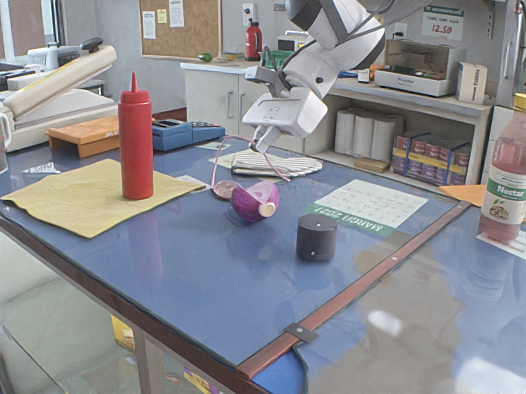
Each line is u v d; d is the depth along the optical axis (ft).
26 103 3.646
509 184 2.070
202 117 9.284
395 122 7.448
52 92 3.768
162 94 12.239
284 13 8.725
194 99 9.248
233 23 9.704
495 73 6.410
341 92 6.987
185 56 11.048
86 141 3.386
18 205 2.703
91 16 12.920
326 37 2.387
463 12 6.357
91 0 12.702
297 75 2.650
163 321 1.745
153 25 11.395
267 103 2.867
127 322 1.995
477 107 5.576
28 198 2.798
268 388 1.461
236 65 8.420
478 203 3.359
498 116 5.684
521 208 2.115
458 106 5.642
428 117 7.468
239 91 8.355
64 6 12.250
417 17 6.939
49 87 3.730
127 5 11.852
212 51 10.388
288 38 8.390
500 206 2.142
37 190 2.919
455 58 5.934
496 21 6.054
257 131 2.813
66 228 2.420
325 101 7.839
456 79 6.181
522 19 4.918
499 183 2.107
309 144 7.947
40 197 2.813
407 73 6.095
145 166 2.610
